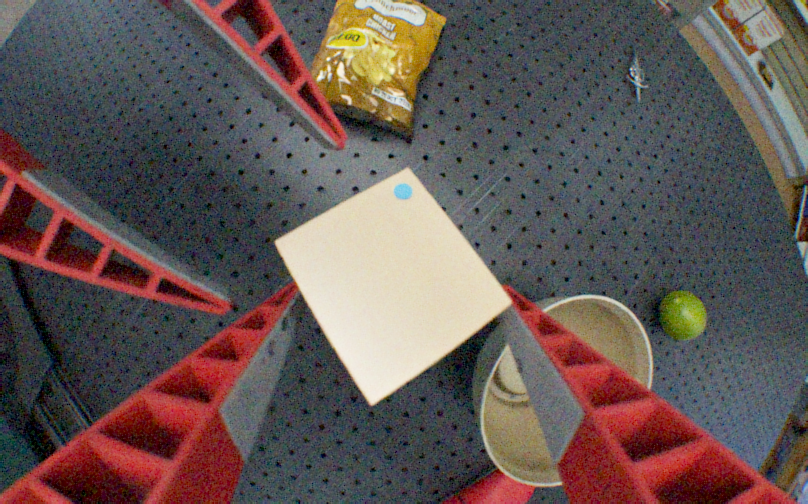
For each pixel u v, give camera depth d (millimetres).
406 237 110
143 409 51
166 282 80
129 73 297
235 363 68
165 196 294
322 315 97
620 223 327
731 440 326
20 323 239
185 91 302
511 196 319
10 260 263
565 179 325
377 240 108
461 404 302
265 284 296
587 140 330
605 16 349
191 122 300
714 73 1205
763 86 1067
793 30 795
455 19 329
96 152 289
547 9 341
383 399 297
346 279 102
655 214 332
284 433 287
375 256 106
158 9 305
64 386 251
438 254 108
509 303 103
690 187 341
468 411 302
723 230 342
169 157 296
